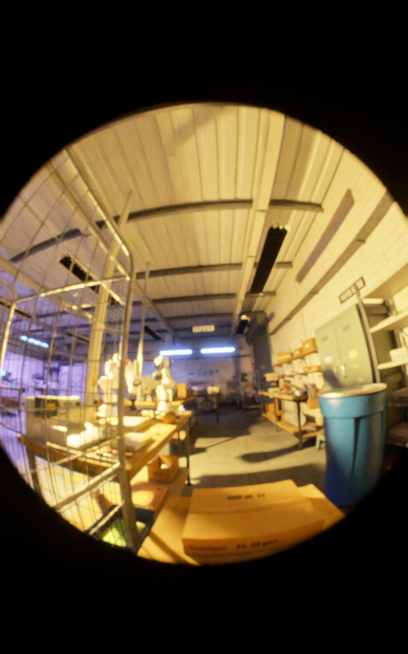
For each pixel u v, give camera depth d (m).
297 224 2.741
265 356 6.532
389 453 0.957
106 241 2.795
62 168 1.423
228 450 2.671
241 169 1.880
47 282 3.885
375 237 1.397
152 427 1.164
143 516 0.785
